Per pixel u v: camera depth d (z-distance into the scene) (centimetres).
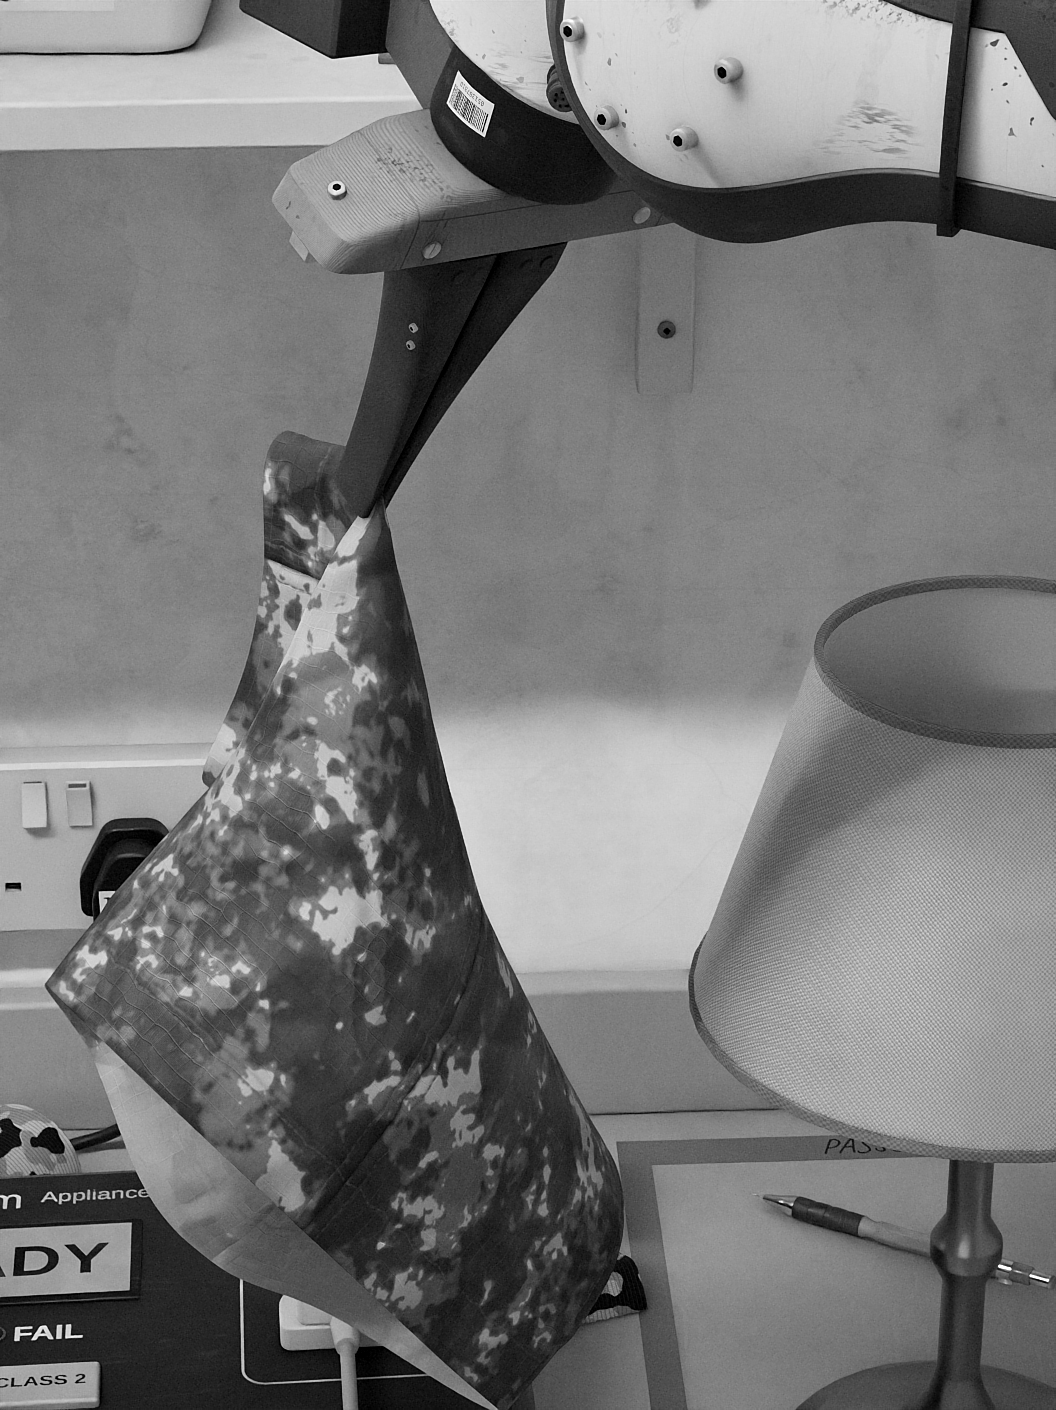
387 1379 130.6
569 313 147.9
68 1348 132.3
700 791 158.4
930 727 116.9
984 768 116.6
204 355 147.9
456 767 157.3
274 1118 108.1
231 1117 107.8
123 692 154.8
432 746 108.9
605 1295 149.2
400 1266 112.3
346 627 106.5
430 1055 110.4
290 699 107.6
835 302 148.2
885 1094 119.4
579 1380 145.4
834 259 147.4
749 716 156.9
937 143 74.2
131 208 144.9
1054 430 151.4
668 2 75.4
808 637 155.2
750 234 78.8
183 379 148.3
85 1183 142.3
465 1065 111.6
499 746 156.9
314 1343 131.9
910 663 130.2
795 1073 121.4
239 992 107.9
